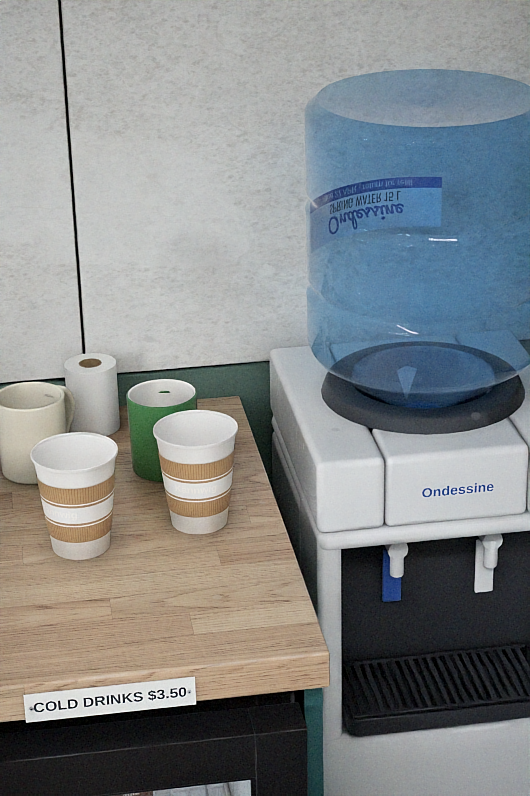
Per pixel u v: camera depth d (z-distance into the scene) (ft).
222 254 6.936
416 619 6.853
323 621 6.371
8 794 5.340
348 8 6.610
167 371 7.113
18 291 6.865
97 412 6.805
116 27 6.502
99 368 6.776
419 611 6.840
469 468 6.187
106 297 6.933
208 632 5.542
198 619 5.614
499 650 6.912
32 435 6.397
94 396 6.774
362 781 6.677
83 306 6.935
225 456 6.015
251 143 6.767
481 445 6.199
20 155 6.643
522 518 6.316
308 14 6.595
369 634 6.848
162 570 5.903
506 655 6.972
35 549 6.053
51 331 6.956
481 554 6.626
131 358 7.057
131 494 6.411
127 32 6.516
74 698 5.332
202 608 5.674
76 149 6.668
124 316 6.978
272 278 7.011
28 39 6.469
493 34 6.741
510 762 6.752
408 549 6.716
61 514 5.887
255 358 7.144
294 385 6.707
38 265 6.834
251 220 6.897
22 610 5.687
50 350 6.988
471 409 6.351
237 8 6.544
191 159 6.756
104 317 6.967
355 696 6.655
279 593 5.750
